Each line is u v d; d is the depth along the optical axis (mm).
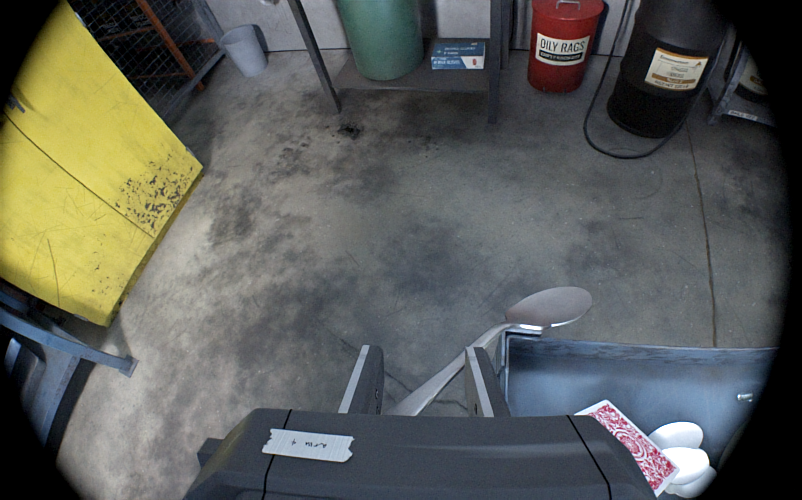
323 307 1343
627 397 318
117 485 1113
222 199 1764
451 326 1210
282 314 1361
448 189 1516
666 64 1167
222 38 2201
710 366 312
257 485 71
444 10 1864
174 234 1707
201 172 1870
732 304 1038
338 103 1895
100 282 1382
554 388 338
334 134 1849
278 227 1593
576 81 1635
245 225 1640
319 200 1629
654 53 1174
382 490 69
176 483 1094
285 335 1313
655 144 1428
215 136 2064
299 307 1363
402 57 1622
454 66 1654
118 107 1330
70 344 1105
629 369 331
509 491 67
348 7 1437
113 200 1387
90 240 1318
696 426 286
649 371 325
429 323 1231
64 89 1109
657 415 303
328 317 1317
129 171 1434
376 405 130
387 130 1785
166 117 2145
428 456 77
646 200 1303
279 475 72
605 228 1281
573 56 1503
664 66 1178
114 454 1180
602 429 82
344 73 1824
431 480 71
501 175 1500
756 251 1101
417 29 1588
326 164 1744
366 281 1364
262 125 2020
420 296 1289
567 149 1504
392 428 86
